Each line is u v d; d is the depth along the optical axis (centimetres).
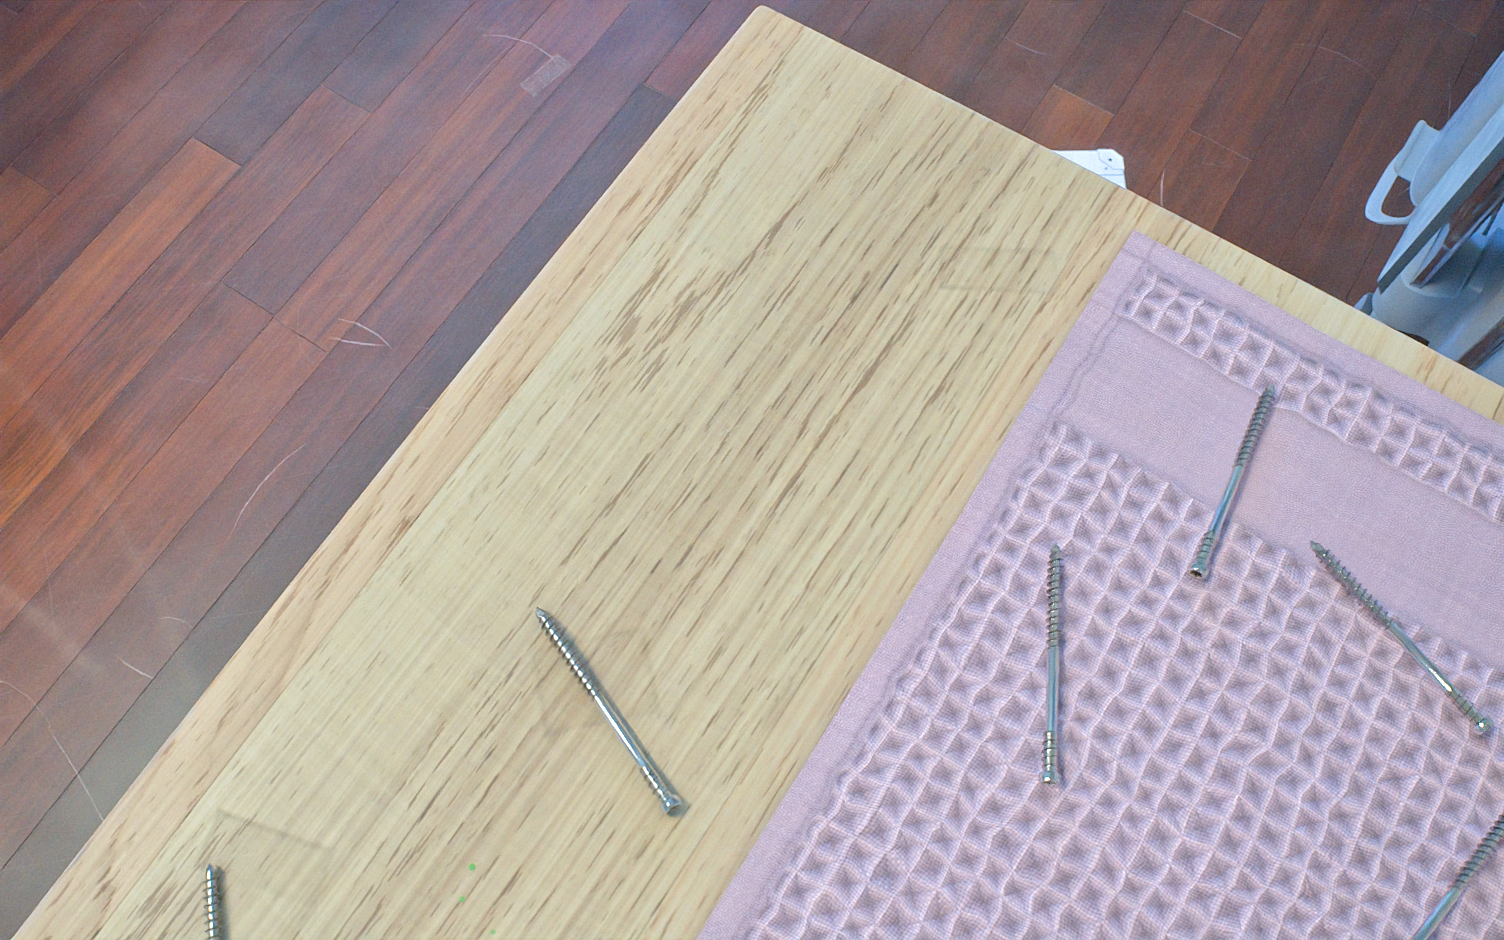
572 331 41.2
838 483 39.2
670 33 159.1
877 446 39.6
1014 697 36.4
